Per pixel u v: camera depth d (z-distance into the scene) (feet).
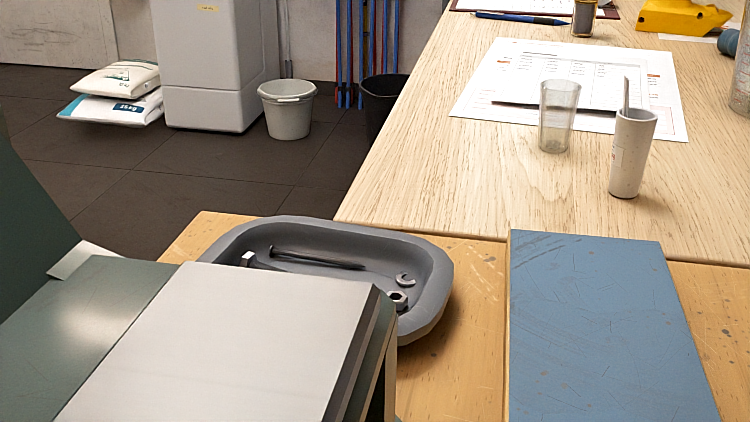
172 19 8.898
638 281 1.087
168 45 9.067
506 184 1.817
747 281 1.201
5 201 0.630
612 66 2.693
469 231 1.606
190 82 9.241
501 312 1.118
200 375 0.488
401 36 10.303
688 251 1.539
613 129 2.145
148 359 0.502
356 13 10.280
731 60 2.795
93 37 11.645
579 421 0.831
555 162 1.938
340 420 0.478
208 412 0.458
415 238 1.197
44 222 0.659
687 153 1.999
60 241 0.667
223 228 1.341
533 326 0.987
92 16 11.480
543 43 2.978
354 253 1.218
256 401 0.467
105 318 0.592
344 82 10.785
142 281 0.640
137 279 0.643
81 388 0.476
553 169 1.899
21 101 10.606
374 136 9.002
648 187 1.810
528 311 1.017
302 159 8.875
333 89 10.869
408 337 0.988
